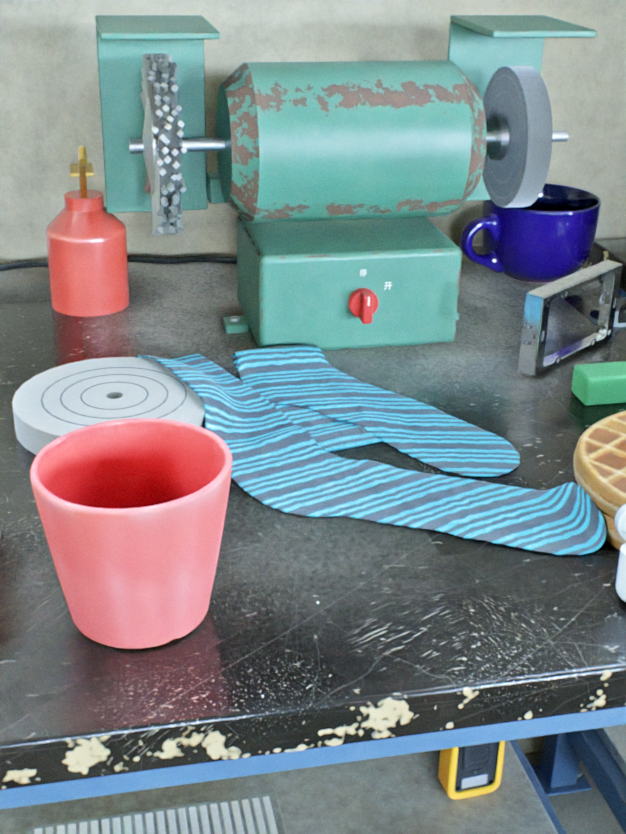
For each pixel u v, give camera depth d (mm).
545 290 950
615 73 1277
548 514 753
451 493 776
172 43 1012
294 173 934
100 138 1188
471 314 1099
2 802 601
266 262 958
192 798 1360
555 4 1230
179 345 1011
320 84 935
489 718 608
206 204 1081
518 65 1088
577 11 1238
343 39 1198
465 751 1334
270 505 758
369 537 727
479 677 603
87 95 1167
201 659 611
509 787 1388
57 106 1165
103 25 929
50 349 997
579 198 1212
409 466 815
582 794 1628
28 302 1103
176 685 591
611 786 1431
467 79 975
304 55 1196
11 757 553
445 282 1001
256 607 655
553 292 945
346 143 933
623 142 1315
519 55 1084
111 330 1041
